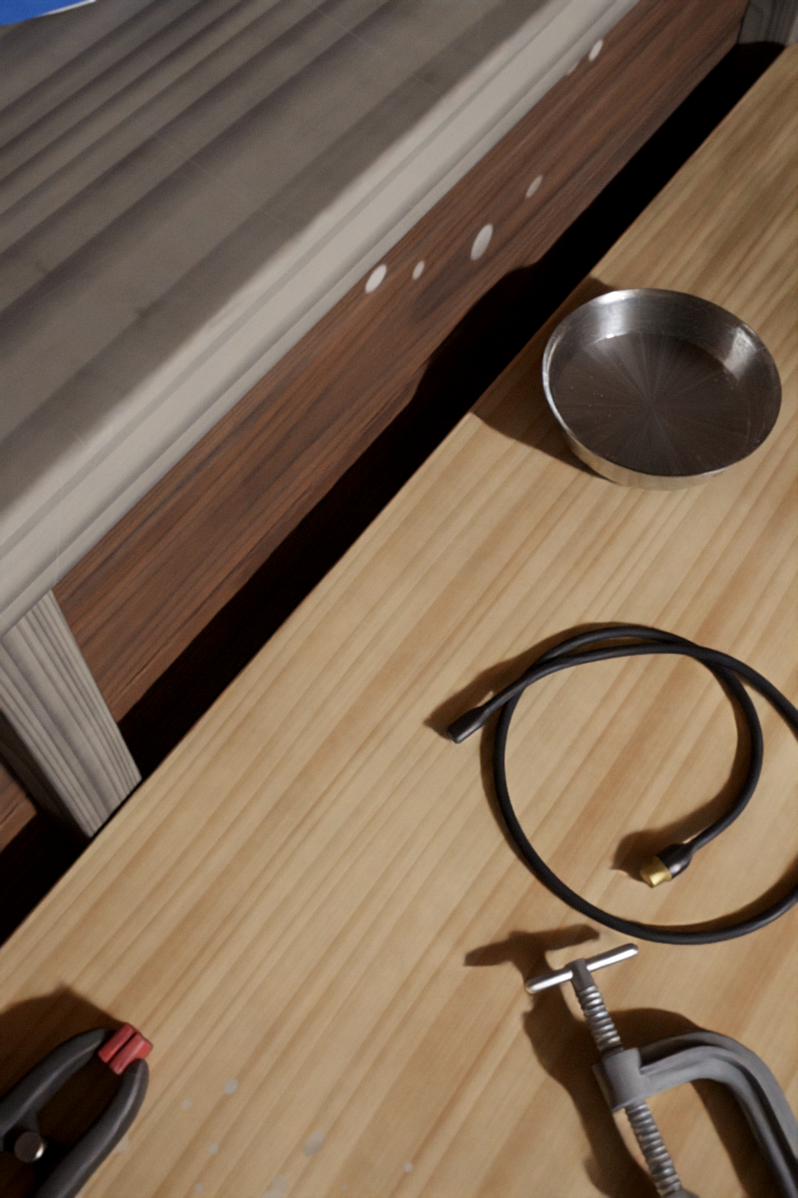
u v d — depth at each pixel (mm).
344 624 707
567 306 829
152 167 154
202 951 615
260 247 148
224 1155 569
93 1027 596
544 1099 583
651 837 647
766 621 712
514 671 694
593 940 620
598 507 749
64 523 137
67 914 623
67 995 603
